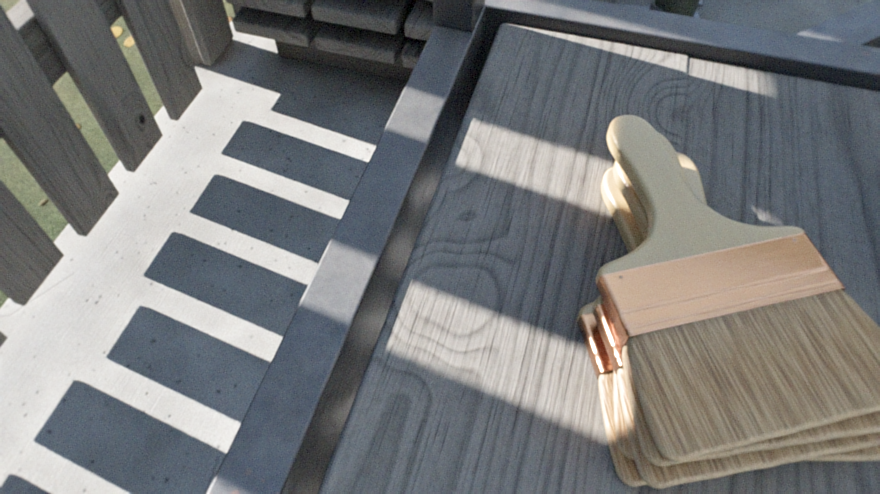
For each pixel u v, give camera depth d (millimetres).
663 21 447
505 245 345
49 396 823
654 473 247
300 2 969
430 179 407
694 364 251
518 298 326
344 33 1027
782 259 280
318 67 1210
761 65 434
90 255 953
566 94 417
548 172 376
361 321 321
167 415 809
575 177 374
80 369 845
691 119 406
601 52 442
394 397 294
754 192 370
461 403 293
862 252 345
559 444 282
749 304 266
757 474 276
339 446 281
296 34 1029
